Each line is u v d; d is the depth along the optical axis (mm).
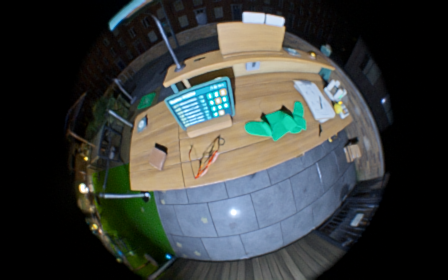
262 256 624
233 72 530
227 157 384
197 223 998
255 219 972
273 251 676
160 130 468
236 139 408
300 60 365
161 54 3838
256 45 347
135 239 615
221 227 963
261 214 990
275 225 889
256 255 687
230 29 257
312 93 453
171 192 1190
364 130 600
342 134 1191
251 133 406
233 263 588
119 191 1159
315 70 537
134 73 3841
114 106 1437
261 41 324
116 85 3472
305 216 843
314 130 383
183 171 377
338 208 673
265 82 522
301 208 917
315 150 1200
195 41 3779
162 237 843
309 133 381
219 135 422
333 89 394
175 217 1031
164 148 426
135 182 366
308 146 360
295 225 820
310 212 848
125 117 1952
